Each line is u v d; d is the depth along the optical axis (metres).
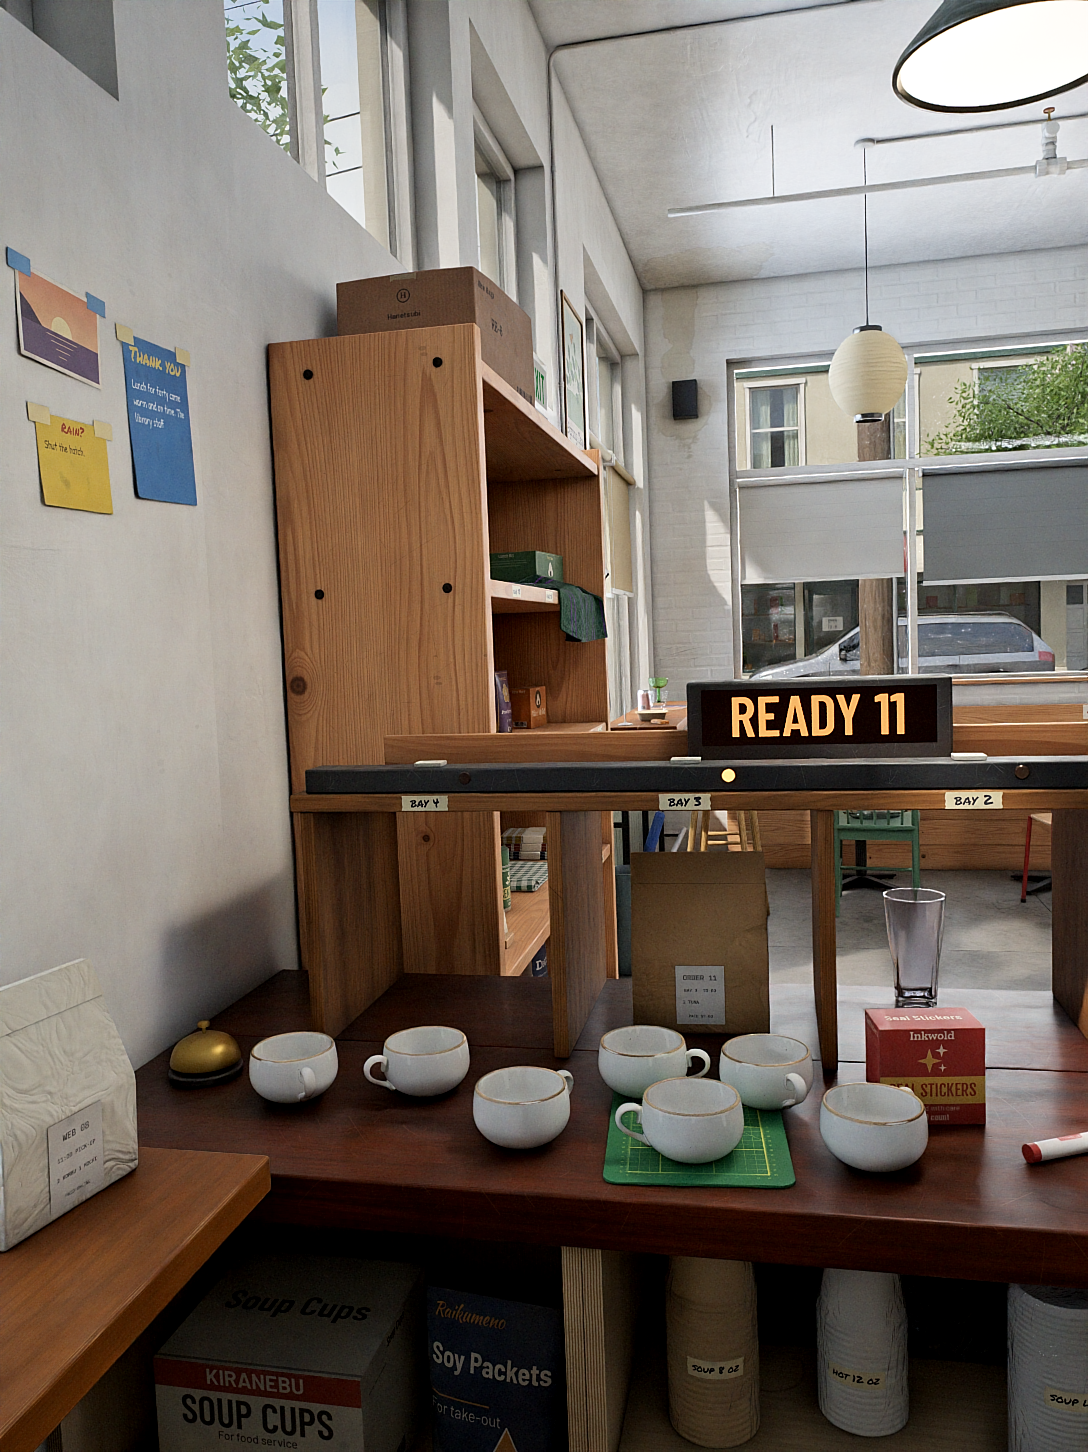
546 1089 1.159
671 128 4.732
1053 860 1.477
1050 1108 1.151
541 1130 1.077
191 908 1.495
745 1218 0.976
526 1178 1.044
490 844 1.730
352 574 1.742
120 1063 1.010
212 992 1.545
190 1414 1.208
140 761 1.383
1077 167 4.497
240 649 1.647
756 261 6.482
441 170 2.846
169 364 1.467
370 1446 1.186
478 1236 1.031
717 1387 1.094
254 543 1.698
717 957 1.385
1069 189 5.572
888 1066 1.121
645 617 6.817
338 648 1.757
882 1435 1.107
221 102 1.625
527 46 3.732
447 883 1.750
